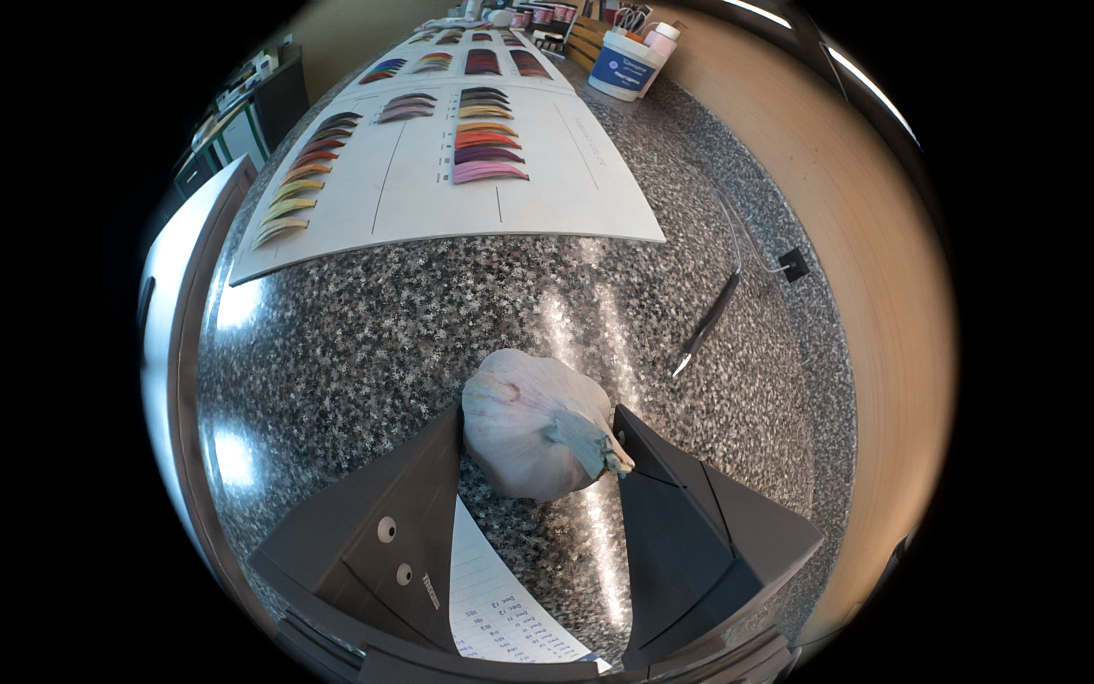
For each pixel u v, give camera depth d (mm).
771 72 119
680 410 139
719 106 245
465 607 72
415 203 125
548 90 222
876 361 118
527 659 62
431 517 54
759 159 228
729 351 168
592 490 111
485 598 77
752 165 228
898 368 82
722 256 205
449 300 119
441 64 190
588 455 50
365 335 101
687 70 256
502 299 127
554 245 146
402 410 98
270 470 61
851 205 118
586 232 153
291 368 83
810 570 110
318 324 94
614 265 155
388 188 123
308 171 99
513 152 160
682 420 137
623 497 74
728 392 156
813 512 157
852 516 96
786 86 114
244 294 76
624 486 75
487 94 171
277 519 52
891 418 83
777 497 148
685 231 195
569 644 73
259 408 68
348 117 131
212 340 57
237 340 69
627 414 81
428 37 257
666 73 302
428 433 64
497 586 82
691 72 251
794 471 165
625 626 84
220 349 61
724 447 142
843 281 160
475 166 133
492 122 154
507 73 219
